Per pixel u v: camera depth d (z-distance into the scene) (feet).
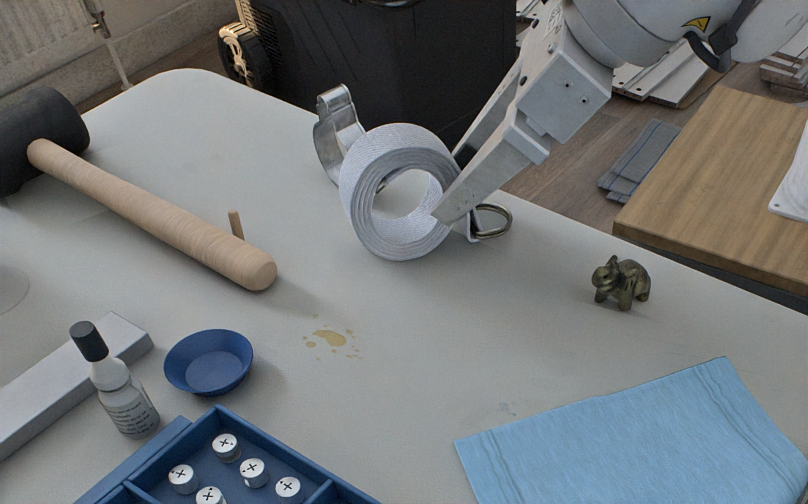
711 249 2.396
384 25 5.380
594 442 1.585
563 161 6.375
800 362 1.728
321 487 1.453
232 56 6.695
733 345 1.759
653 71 6.967
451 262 1.931
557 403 1.664
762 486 1.484
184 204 2.075
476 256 1.944
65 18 6.268
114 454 1.593
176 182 2.133
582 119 1.511
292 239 1.988
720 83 7.060
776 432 1.591
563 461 1.557
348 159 1.753
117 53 7.013
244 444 1.589
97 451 1.598
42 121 2.046
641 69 6.988
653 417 1.618
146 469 1.486
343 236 1.993
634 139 6.552
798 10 1.337
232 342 1.735
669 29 1.376
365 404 1.666
